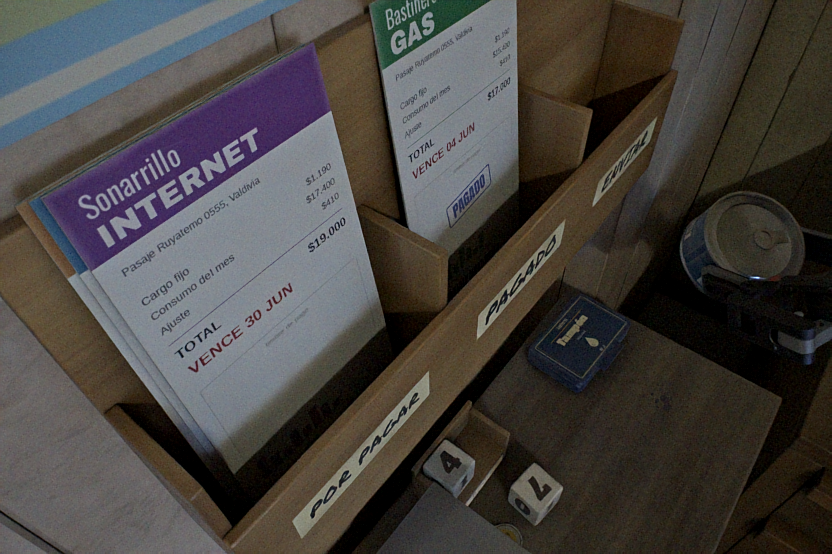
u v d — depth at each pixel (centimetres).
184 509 28.4
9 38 14.0
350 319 27.9
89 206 16.4
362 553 46.4
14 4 13.7
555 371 55.1
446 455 46.3
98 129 17.0
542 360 55.6
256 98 19.4
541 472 47.2
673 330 120.2
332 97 22.9
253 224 21.3
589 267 78.2
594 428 52.8
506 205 37.0
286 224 22.5
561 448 51.7
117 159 16.6
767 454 67.4
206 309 21.0
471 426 51.1
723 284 41.0
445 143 29.3
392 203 29.9
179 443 25.1
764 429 52.2
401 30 23.9
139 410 22.3
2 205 15.8
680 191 112.3
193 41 18.0
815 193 116.7
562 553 45.9
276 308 23.7
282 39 20.9
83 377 19.5
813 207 118.7
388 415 27.1
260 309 23.1
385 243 27.5
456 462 45.9
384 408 26.4
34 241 16.0
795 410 65.9
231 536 21.4
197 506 19.2
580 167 34.5
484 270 29.5
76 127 16.4
